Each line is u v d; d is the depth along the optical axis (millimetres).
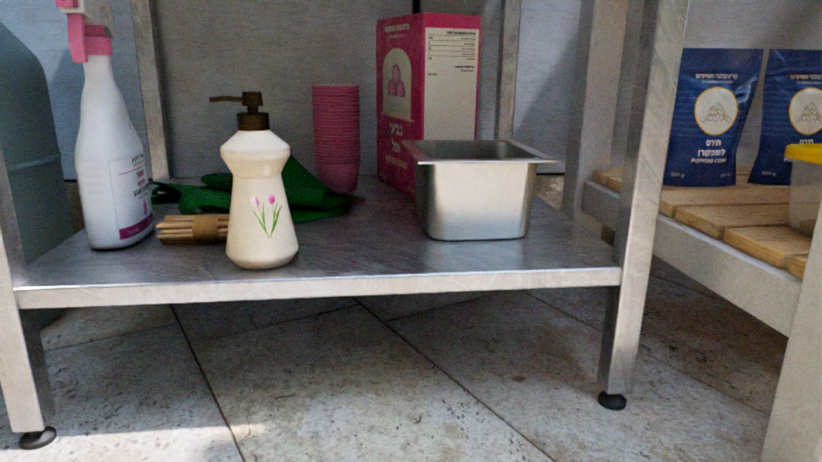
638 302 595
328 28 977
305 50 983
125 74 959
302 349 760
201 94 984
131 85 966
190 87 978
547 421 613
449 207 647
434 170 635
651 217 567
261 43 971
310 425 602
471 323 841
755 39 1078
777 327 541
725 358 749
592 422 612
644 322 851
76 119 971
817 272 479
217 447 566
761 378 702
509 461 551
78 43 556
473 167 634
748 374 711
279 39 973
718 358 749
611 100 929
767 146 849
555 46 1035
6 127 704
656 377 702
